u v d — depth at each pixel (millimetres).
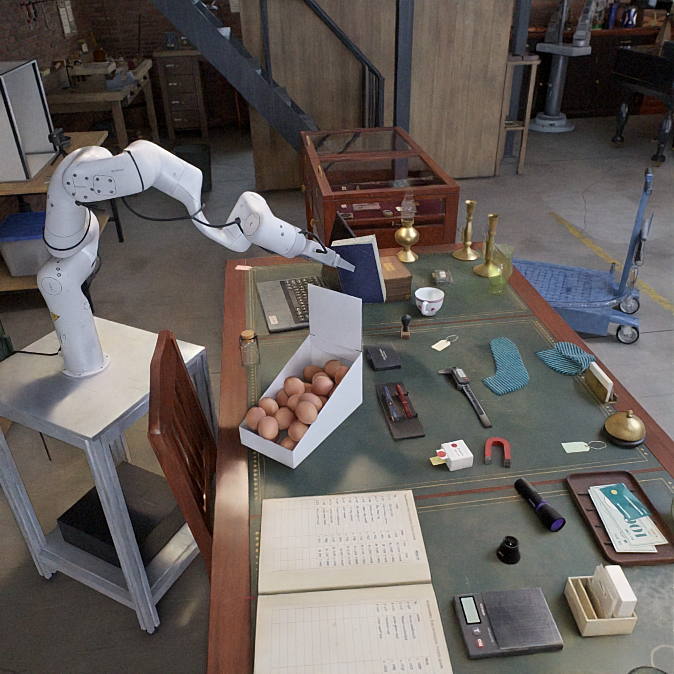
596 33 6927
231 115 7117
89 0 6634
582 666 921
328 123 5045
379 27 4723
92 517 1871
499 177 5490
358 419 1430
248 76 4120
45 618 1860
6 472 1720
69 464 2436
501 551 1081
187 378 1571
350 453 1332
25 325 3398
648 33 7017
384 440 1365
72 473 2392
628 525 1132
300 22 4631
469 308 1871
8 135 3014
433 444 1350
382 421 1422
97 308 3548
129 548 1606
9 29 4415
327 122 5040
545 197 5005
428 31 4783
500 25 4830
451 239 2591
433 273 2033
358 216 2580
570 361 1603
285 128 4328
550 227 4451
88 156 1309
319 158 2877
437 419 1423
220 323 3367
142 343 1736
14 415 1515
